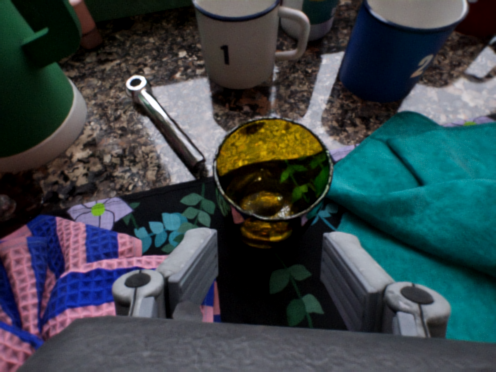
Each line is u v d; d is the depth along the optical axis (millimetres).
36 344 167
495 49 336
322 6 315
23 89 237
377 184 254
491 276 219
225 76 312
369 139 282
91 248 219
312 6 314
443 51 338
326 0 309
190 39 369
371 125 294
